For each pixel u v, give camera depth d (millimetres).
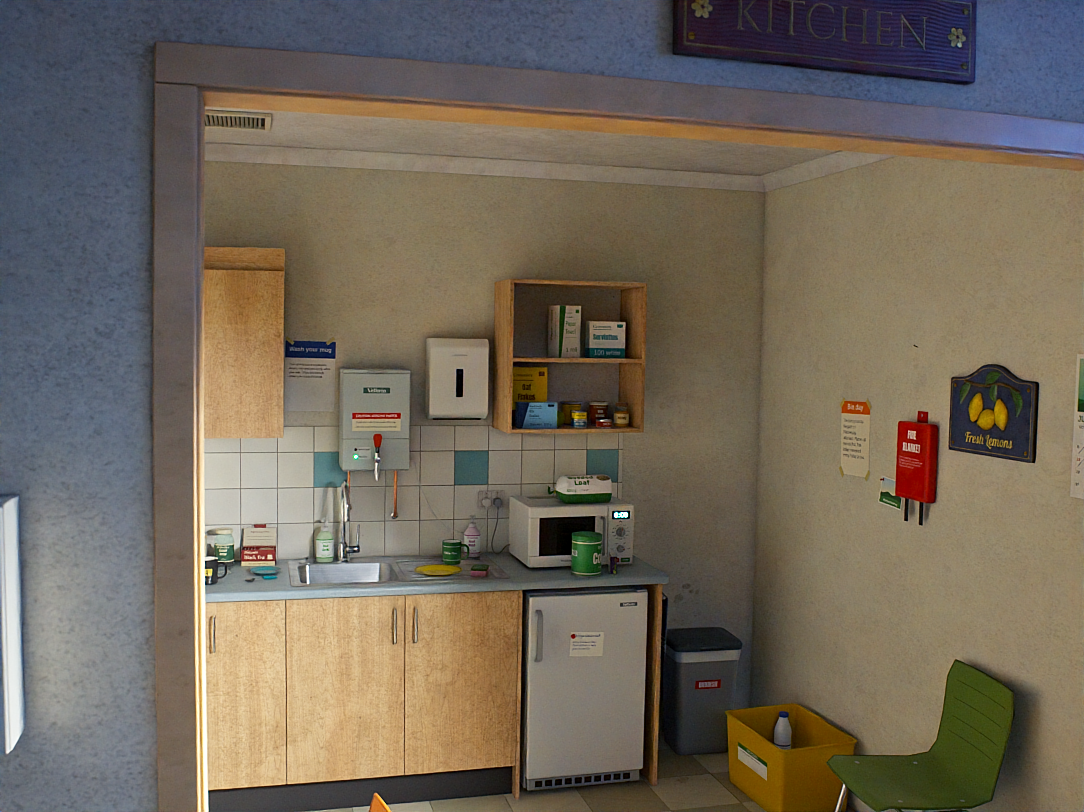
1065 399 3131
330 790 4138
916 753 3839
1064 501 3133
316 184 4483
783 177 4800
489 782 4304
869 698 4145
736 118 1721
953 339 3651
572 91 1648
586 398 4833
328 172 4493
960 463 3613
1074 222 3092
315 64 1547
